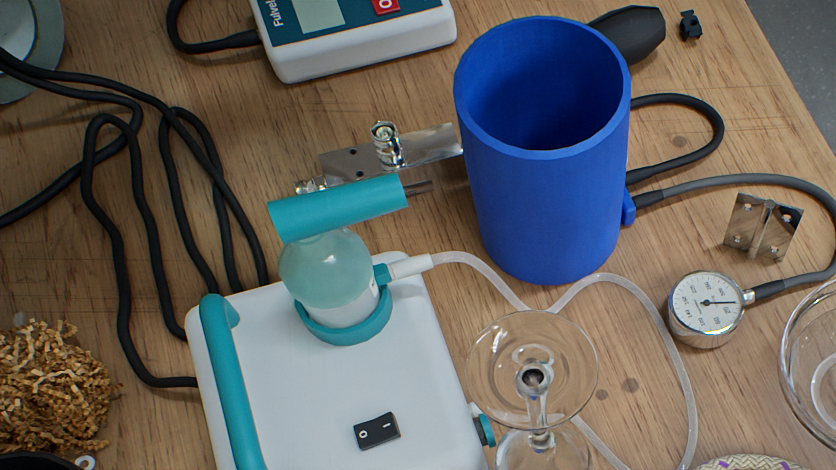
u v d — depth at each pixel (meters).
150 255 0.605
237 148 0.651
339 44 0.655
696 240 0.619
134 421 0.560
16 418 0.530
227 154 0.649
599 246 0.581
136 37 0.692
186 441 0.554
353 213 0.414
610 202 0.544
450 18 0.670
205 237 0.619
